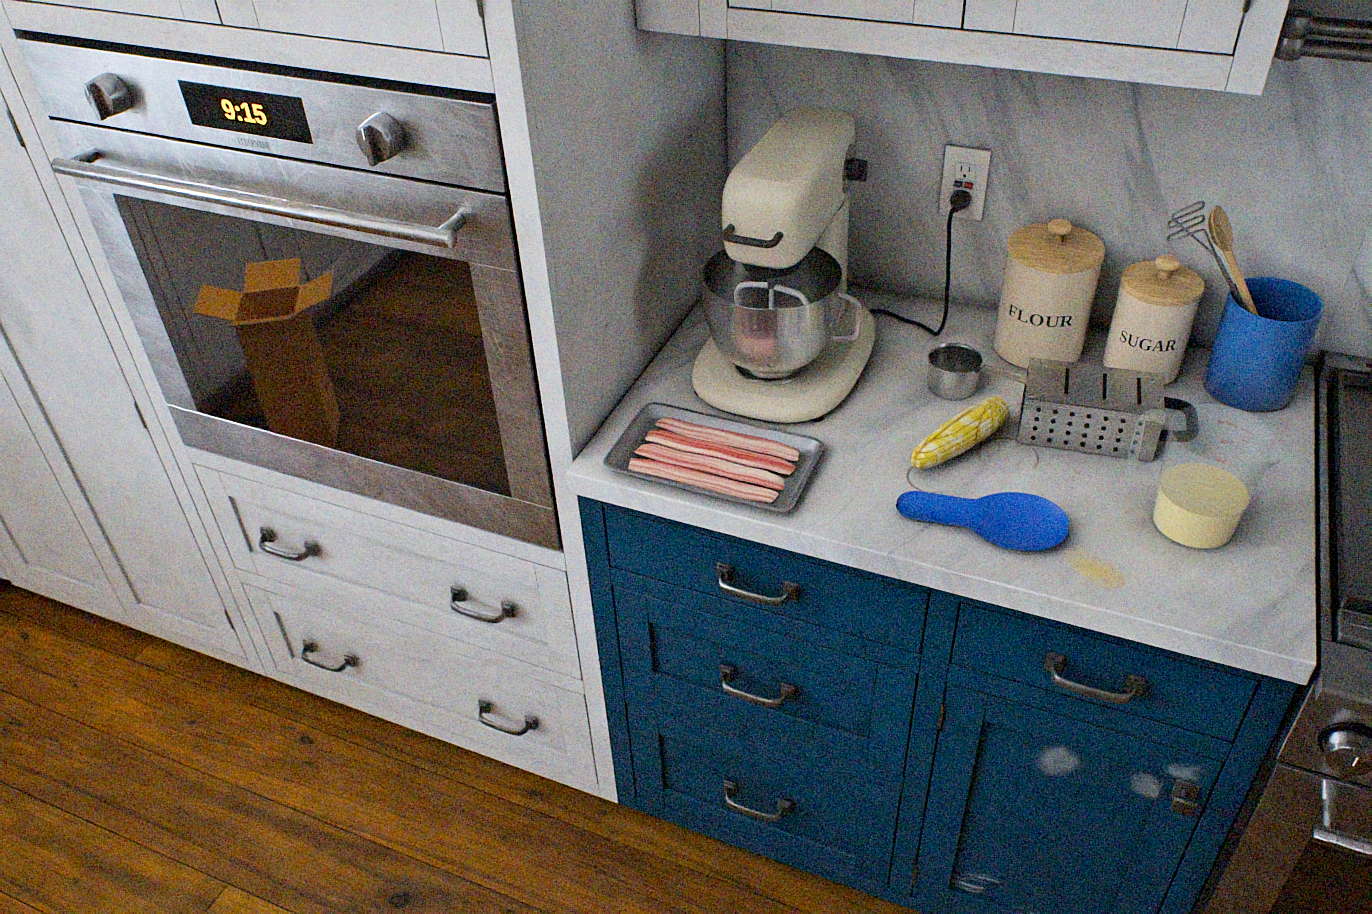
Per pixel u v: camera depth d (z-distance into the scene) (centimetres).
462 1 120.3
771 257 147.9
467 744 219.2
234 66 139.2
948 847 175.9
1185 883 158.4
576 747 203.3
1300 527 140.6
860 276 190.1
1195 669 134.5
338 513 188.9
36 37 150.9
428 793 223.4
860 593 149.8
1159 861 157.8
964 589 138.0
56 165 154.0
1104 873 165.6
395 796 223.2
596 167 144.2
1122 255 169.6
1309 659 124.2
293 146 142.1
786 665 166.4
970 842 174.2
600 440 160.2
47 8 145.8
